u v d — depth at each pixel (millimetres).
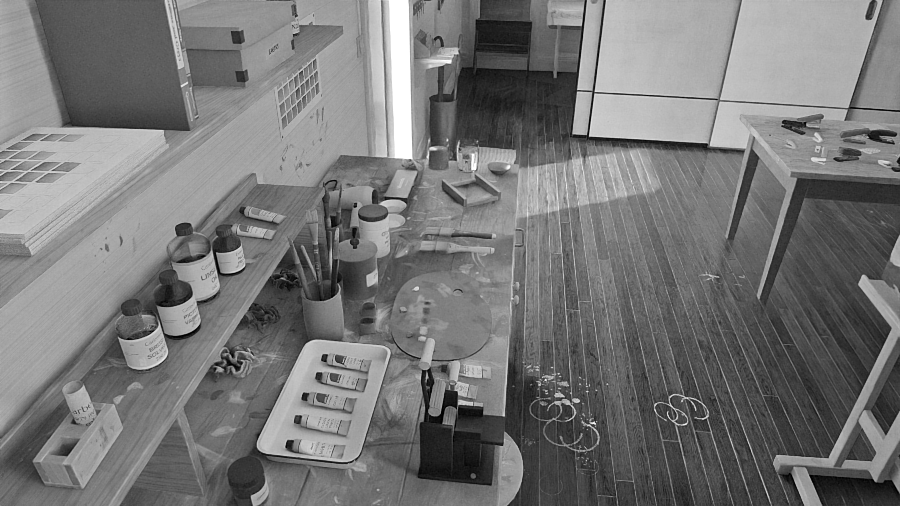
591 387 2580
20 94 850
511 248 1800
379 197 2079
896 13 4284
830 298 3153
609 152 4850
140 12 830
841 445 2096
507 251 1785
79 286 1005
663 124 4917
